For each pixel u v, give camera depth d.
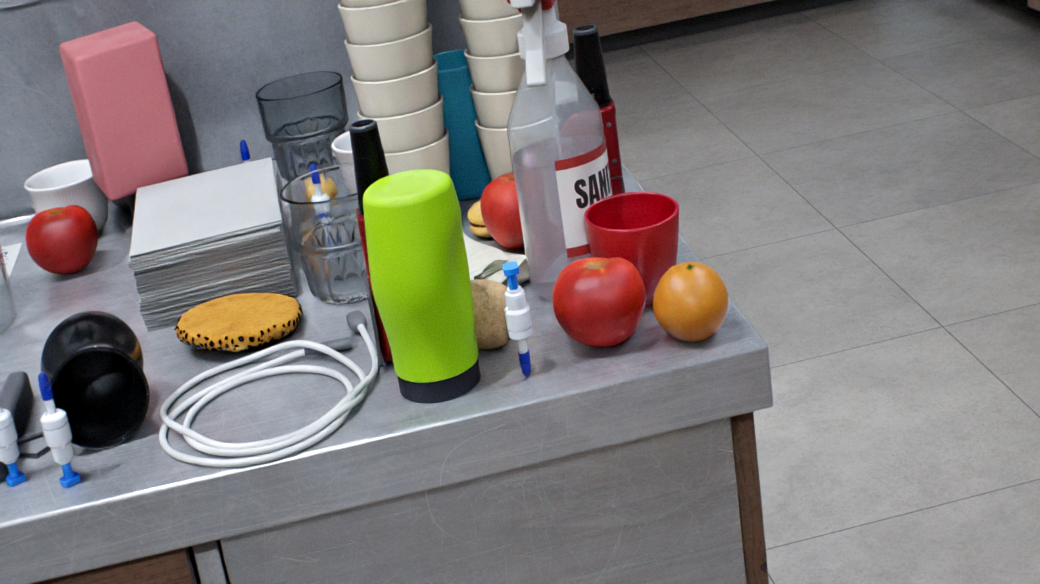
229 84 1.608
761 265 3.574
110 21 1.567
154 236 1.273
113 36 1.400
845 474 2.701
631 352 1.082
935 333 3.123
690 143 4.433
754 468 1.135
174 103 1.605
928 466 2.678
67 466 1.037
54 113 1.587
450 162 1.404
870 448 2.765
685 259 1.215
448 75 1.373
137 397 1.091
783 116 4.514
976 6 5.237
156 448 1.070
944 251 3.475
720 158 4.277
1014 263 3.357
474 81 1.335
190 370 1.181
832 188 3.935
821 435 2.836
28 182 1.497
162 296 1.256
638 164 4.344
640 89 4.995
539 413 1.047
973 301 3.224
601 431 1.059
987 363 2.974
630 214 1.164
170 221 1.302
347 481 1.039
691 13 5.452
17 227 1.582
